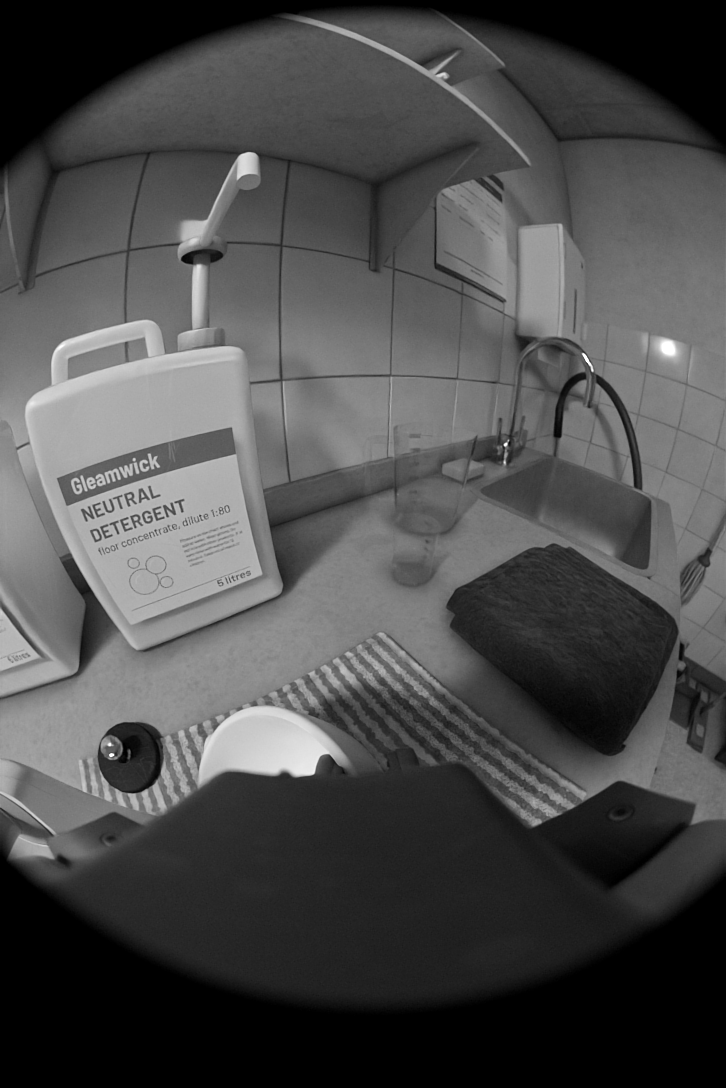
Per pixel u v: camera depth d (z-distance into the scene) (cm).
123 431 14.0
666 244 37.9
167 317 22.4
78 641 17.4
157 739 13.4
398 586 31.8
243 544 23.3
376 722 17.6
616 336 80.3
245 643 23.7
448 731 16.7
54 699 11.6
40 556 15.1
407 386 50.3
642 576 30.7
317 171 21.0
